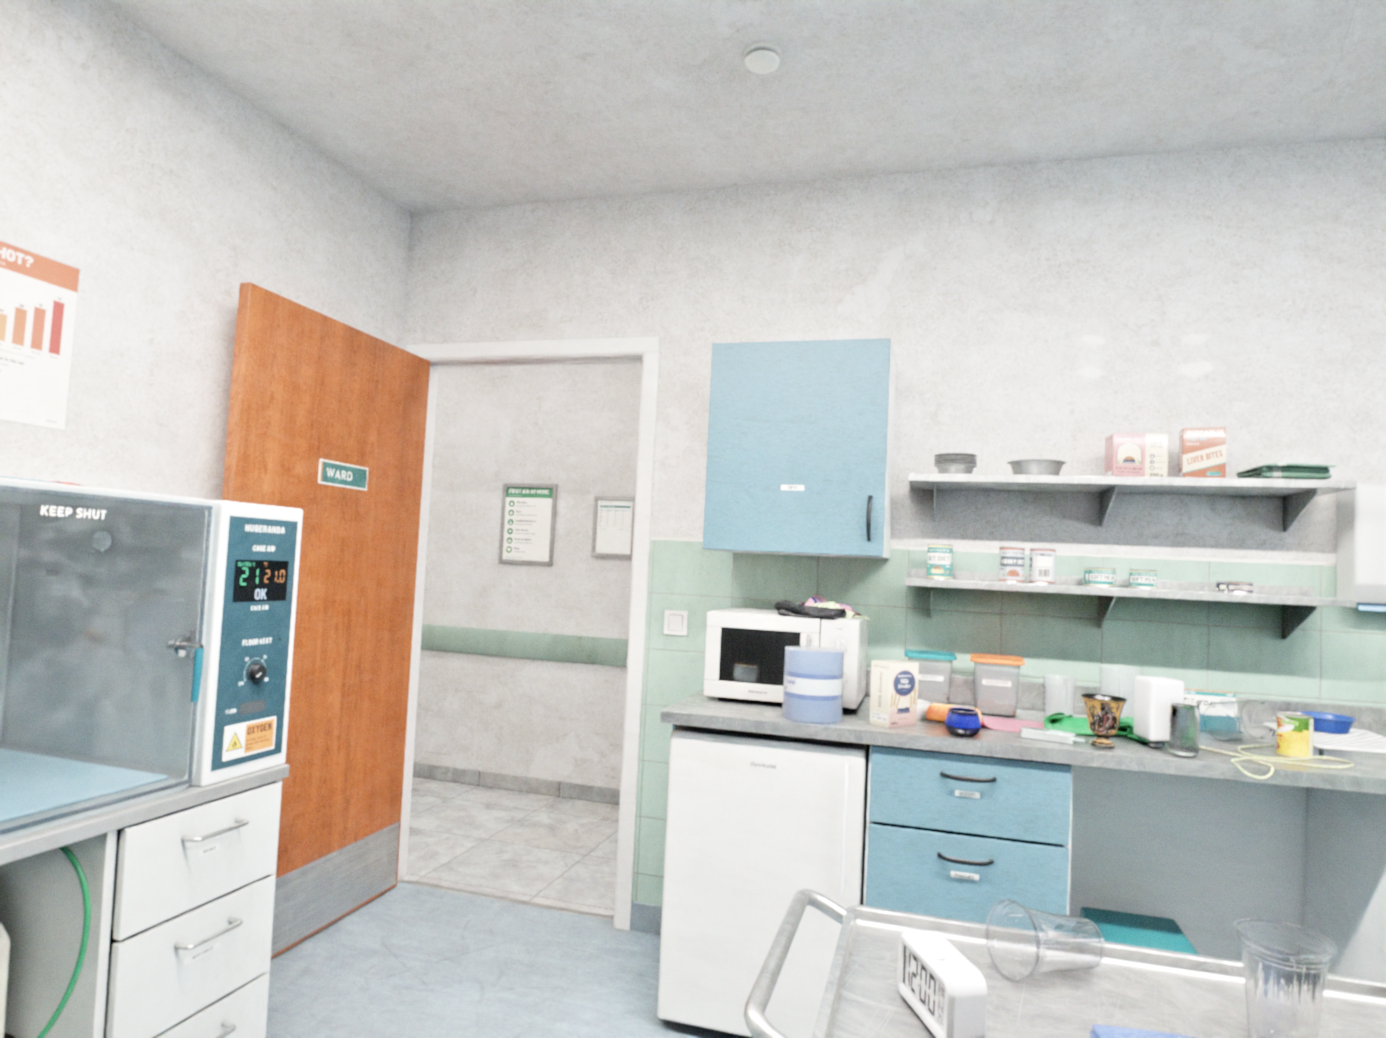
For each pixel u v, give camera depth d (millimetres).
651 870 2952
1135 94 2336
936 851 2120
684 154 2819
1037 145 2643
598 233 3176
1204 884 2458
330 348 2768
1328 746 2048
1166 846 2492
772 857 2246
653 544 3031
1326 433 2469
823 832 2213
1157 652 2556
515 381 4829
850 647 2424
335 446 2808
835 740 2189
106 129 2152
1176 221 2622
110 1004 1577
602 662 4544
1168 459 2584
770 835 2251
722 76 2356
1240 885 2432
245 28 2223
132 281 2241
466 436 4894
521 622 4716
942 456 2589
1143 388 2617
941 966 893
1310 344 2496
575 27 2166
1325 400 2476
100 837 1579
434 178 3084
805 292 2938
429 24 2178
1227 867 2444
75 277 2087
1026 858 2061
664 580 3011
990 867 2082
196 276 2436
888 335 2848
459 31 2203
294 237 2804
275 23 2197
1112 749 2056
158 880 1661
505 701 4711
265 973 1951
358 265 3119
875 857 2160
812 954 2200
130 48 2207
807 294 2936
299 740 2683
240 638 1860
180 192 2373
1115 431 2631
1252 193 2567
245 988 1884
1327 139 2508
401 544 3186
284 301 2560
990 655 2591
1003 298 2752
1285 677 2457
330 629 2812
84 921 1537
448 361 3342
